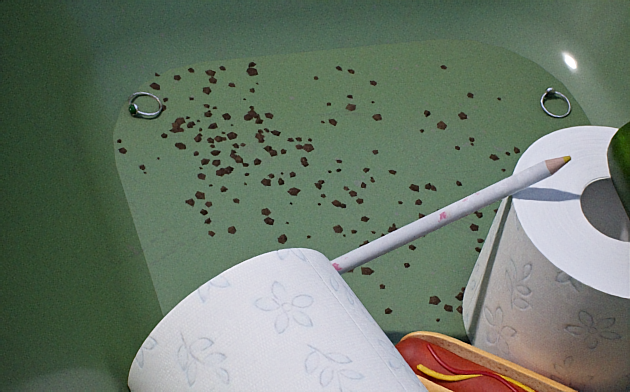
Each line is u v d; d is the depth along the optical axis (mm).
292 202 876
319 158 901
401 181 901
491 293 804
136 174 868
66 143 829
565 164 768
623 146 768
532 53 991
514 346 801
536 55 990
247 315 682
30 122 756
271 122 912
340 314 695
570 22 995
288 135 908
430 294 851
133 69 914
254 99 922
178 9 931
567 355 784
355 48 966
